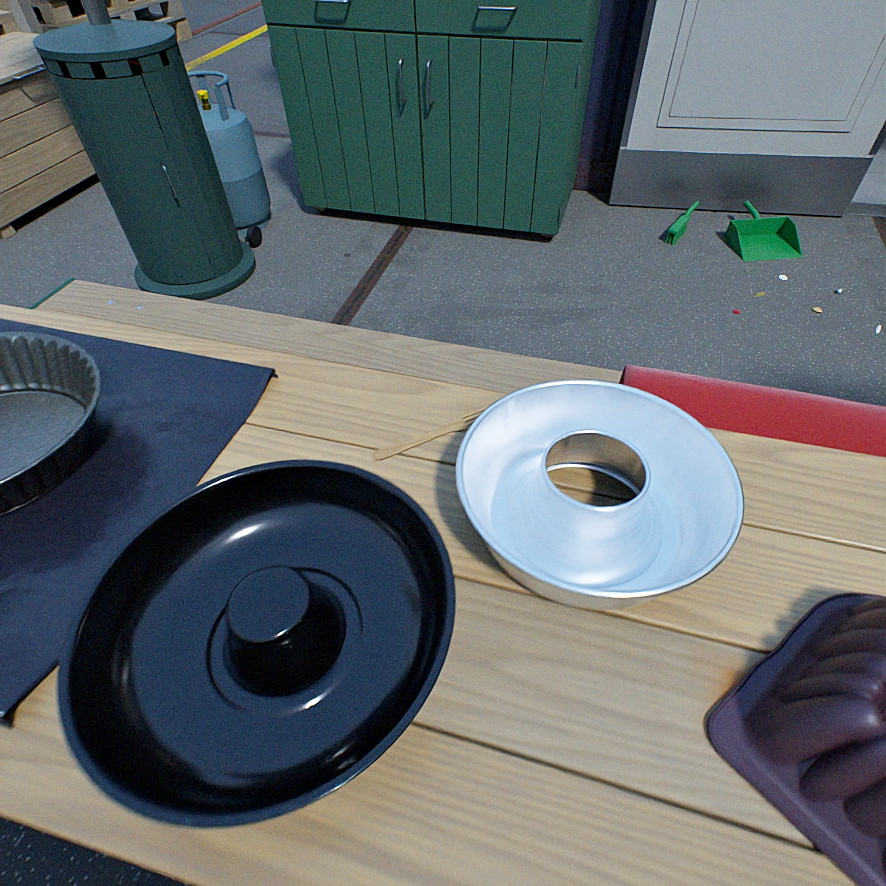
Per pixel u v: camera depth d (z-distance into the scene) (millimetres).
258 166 2428
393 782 398
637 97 2352
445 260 2377
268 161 3105
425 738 416
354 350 1214
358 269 2339
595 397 576
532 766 403
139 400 669
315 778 390
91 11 1709
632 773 400
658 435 563
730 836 375
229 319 1298
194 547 511
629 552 497
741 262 2317
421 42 2036
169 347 738
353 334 1253
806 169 2429
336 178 2484
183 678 449
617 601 440
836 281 2207
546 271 2304
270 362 714
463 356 1194
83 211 2718
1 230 2512
